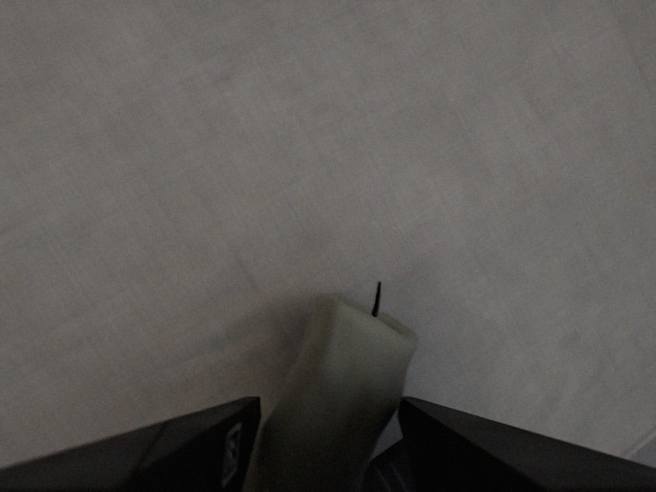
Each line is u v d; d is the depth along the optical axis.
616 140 0.227
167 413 0.178
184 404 0.179
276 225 0.187
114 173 0.171
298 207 0.189
